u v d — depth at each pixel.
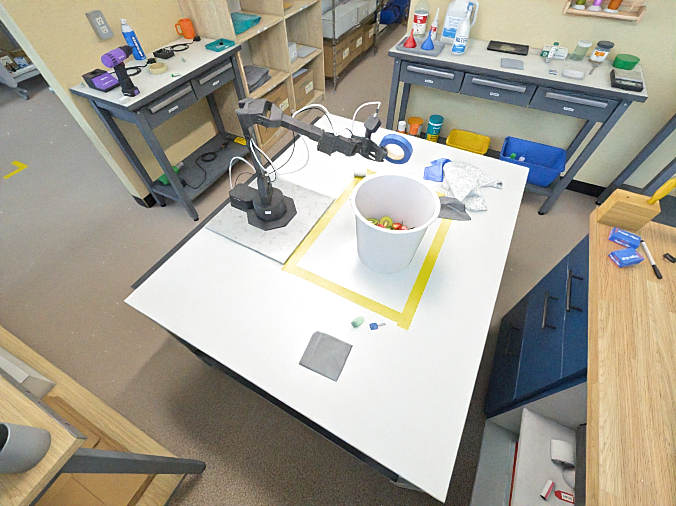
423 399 0.828
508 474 1.213
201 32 2.062
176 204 2.368
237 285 1.056
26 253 2.090
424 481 0.720
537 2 1.739
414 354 0.903
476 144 2.349
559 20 1.750
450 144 2.229
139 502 1.120
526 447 1.014
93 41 1.661
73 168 2.661
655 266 0.851
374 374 0.870
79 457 0.690
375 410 0.813
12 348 1.480
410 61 1.907
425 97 2.408
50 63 1.538
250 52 2.664
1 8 1.351
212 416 1.466
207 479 1.318
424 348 0.914
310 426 1.236
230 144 2.507
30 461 0.597
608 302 0.795
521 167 1.432
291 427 1.434
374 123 1.010
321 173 1.423
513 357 1.286
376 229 0.882
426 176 1.395
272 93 2.574
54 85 1.634
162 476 1.166
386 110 3.199
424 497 1.272
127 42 1.754
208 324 0.969
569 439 1.027
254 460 1.357
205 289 1.048
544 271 1.949
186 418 1.462
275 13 2.316
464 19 1.704
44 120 3.160
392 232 0.850
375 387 0.848
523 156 2.224
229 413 1.473
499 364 1.413
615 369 0.692
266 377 0.868
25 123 3.129
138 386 1.554
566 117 2.074
